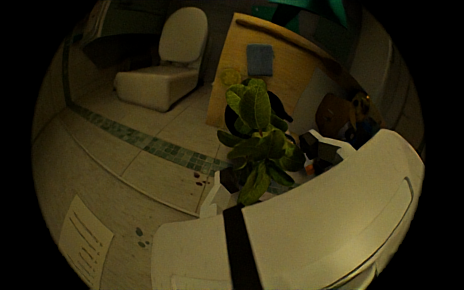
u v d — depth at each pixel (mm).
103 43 394
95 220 141
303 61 305
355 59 533
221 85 430
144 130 425
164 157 366
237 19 242
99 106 444
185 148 423
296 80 358
